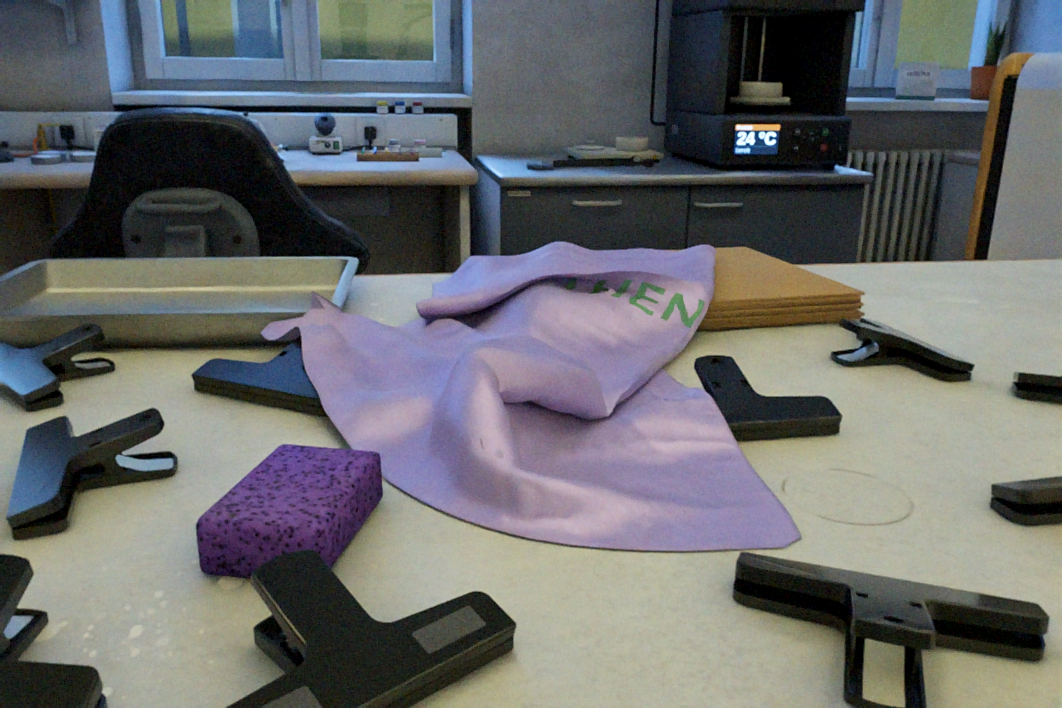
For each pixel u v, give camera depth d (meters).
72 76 2.704
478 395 0.453
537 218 2.426
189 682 0.311
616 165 2.588
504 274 0.734
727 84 2.856
